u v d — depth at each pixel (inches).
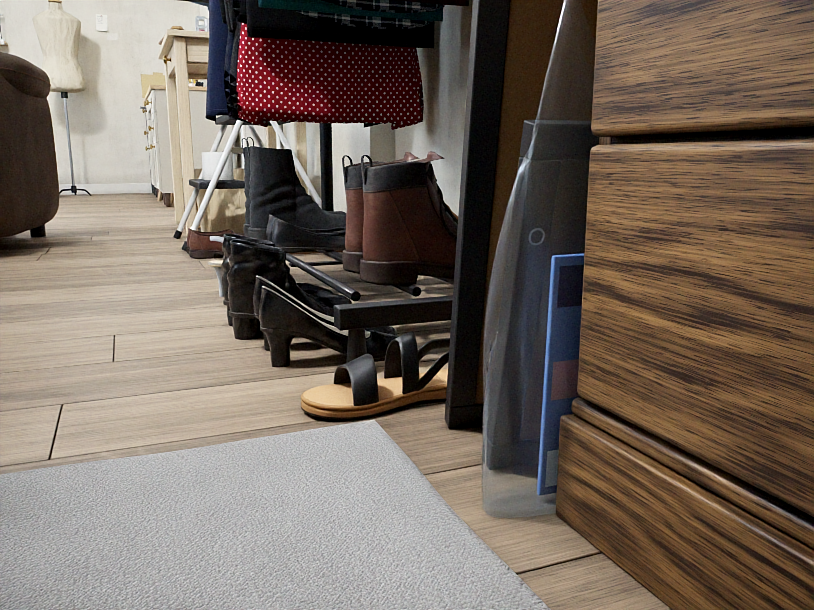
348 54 66.64
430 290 64.82
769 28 14.78
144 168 248.92
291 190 62.62
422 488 24.99
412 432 31.16
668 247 18.06
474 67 25.16
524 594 18.91
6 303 59.08
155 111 172.73
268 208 62.28
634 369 19.68
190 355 43.40
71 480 25.62
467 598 18.74
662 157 18.00
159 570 20.32
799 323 14.69
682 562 18.29
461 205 27.64
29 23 227.32
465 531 22.11
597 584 20.02
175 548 21.47
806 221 14.34
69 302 59.48
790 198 14.65
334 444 28.86
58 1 218.13
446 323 51.81
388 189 40.67
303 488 25.35
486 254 28.25
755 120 15.31
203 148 178.58
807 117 14.15
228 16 69.02
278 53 64.20
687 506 17.96
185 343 46.23
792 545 15.31
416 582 19.57
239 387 37.31
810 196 14.22
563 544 22.10
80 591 19.34
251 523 22.93
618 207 19.76
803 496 14.93
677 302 17.92
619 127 19.46
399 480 25.60
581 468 22.20
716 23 16.06
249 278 45.95
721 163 16.25
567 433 22.77
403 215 41.31
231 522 23.00
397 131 90.65
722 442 16.90
